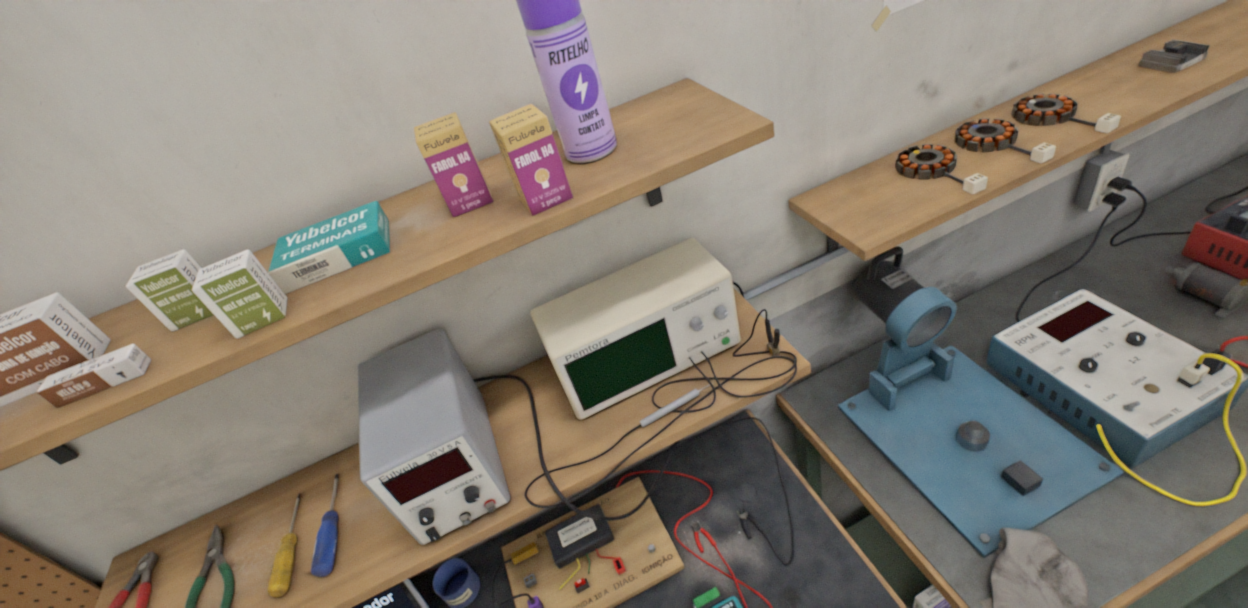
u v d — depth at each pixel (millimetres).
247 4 598
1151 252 1348
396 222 690
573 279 935
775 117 916
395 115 707
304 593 756
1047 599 881
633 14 750
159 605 795
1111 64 1093
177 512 887
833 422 1210
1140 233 1400
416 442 682
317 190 719
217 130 646
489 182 713
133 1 565
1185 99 963
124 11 566
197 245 701
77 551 858
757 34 830
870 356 1316
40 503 798
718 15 793
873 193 965
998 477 1032
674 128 703
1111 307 1157
